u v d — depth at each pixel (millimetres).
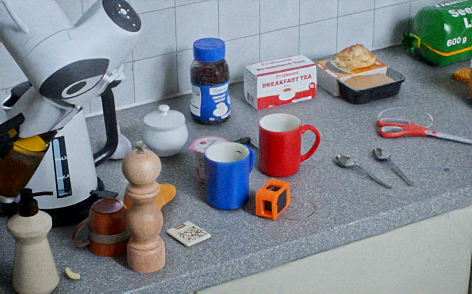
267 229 1915
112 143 2027
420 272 2122
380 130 2219
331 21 2522
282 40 2478
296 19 2474
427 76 2473
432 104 2346
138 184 1740
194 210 1974
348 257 2015
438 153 2151
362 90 2317
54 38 1542
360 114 2308
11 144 1767
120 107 2344
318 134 2079
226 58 2425
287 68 2331
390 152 2158
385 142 2195
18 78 2208
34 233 1689
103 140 2136
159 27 2316
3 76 2191
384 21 2596
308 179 2068
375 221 1955
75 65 1541
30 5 1552
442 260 2139
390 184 2047
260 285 1939
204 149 2035
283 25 2463
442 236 2113
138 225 1765
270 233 1903
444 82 2444
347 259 2016
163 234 1905
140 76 2339
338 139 2209
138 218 1764
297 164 2078
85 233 1911
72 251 1862
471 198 2050
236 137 2223
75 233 1845
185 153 2166
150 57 2333
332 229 1914
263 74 2305
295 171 2080
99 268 1816
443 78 2463
